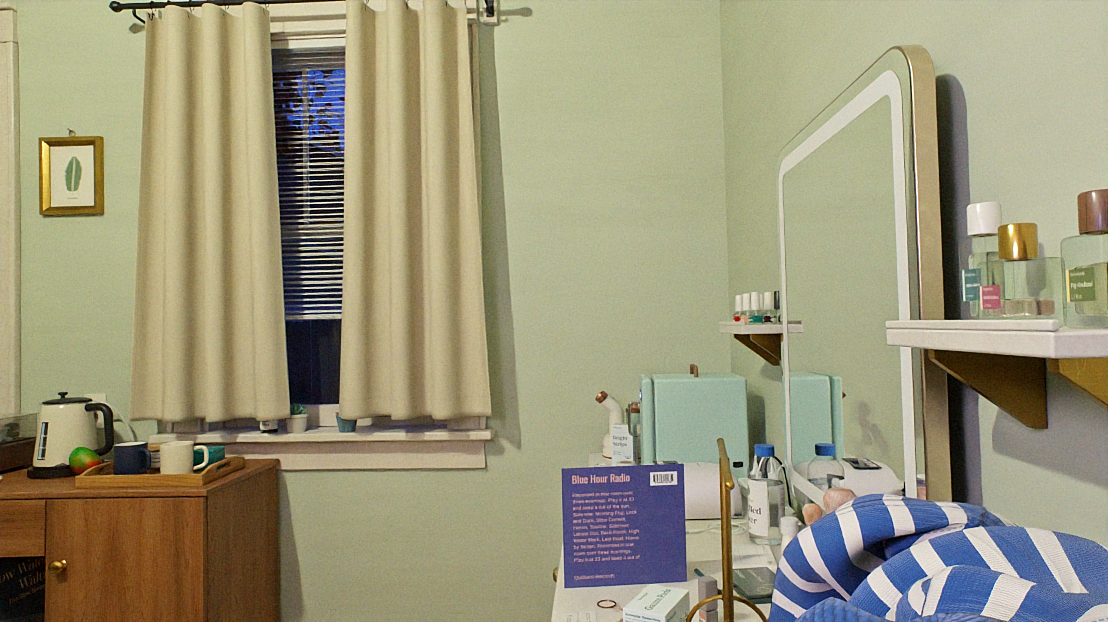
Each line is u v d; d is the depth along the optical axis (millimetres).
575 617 941
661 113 2203
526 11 2233
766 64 1644
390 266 2072
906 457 797
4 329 2267
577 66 2220
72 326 2274
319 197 2257
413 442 2193
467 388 2110
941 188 836
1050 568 294
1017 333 483
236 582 1940
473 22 2216
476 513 2194
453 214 2111
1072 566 294
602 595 1018
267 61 2148
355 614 2203
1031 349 468
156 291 2173
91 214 2282
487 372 2063
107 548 1796
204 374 2174
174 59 2116
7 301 2269
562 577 1094
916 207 760
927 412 751
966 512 346
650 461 1698
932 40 850
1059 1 624
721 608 963
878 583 327
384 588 2201
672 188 2195
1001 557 303
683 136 2198
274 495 2180
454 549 2194
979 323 530
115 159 2284
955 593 264
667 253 2189
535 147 2219
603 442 2022
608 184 2205
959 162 794
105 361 2266
